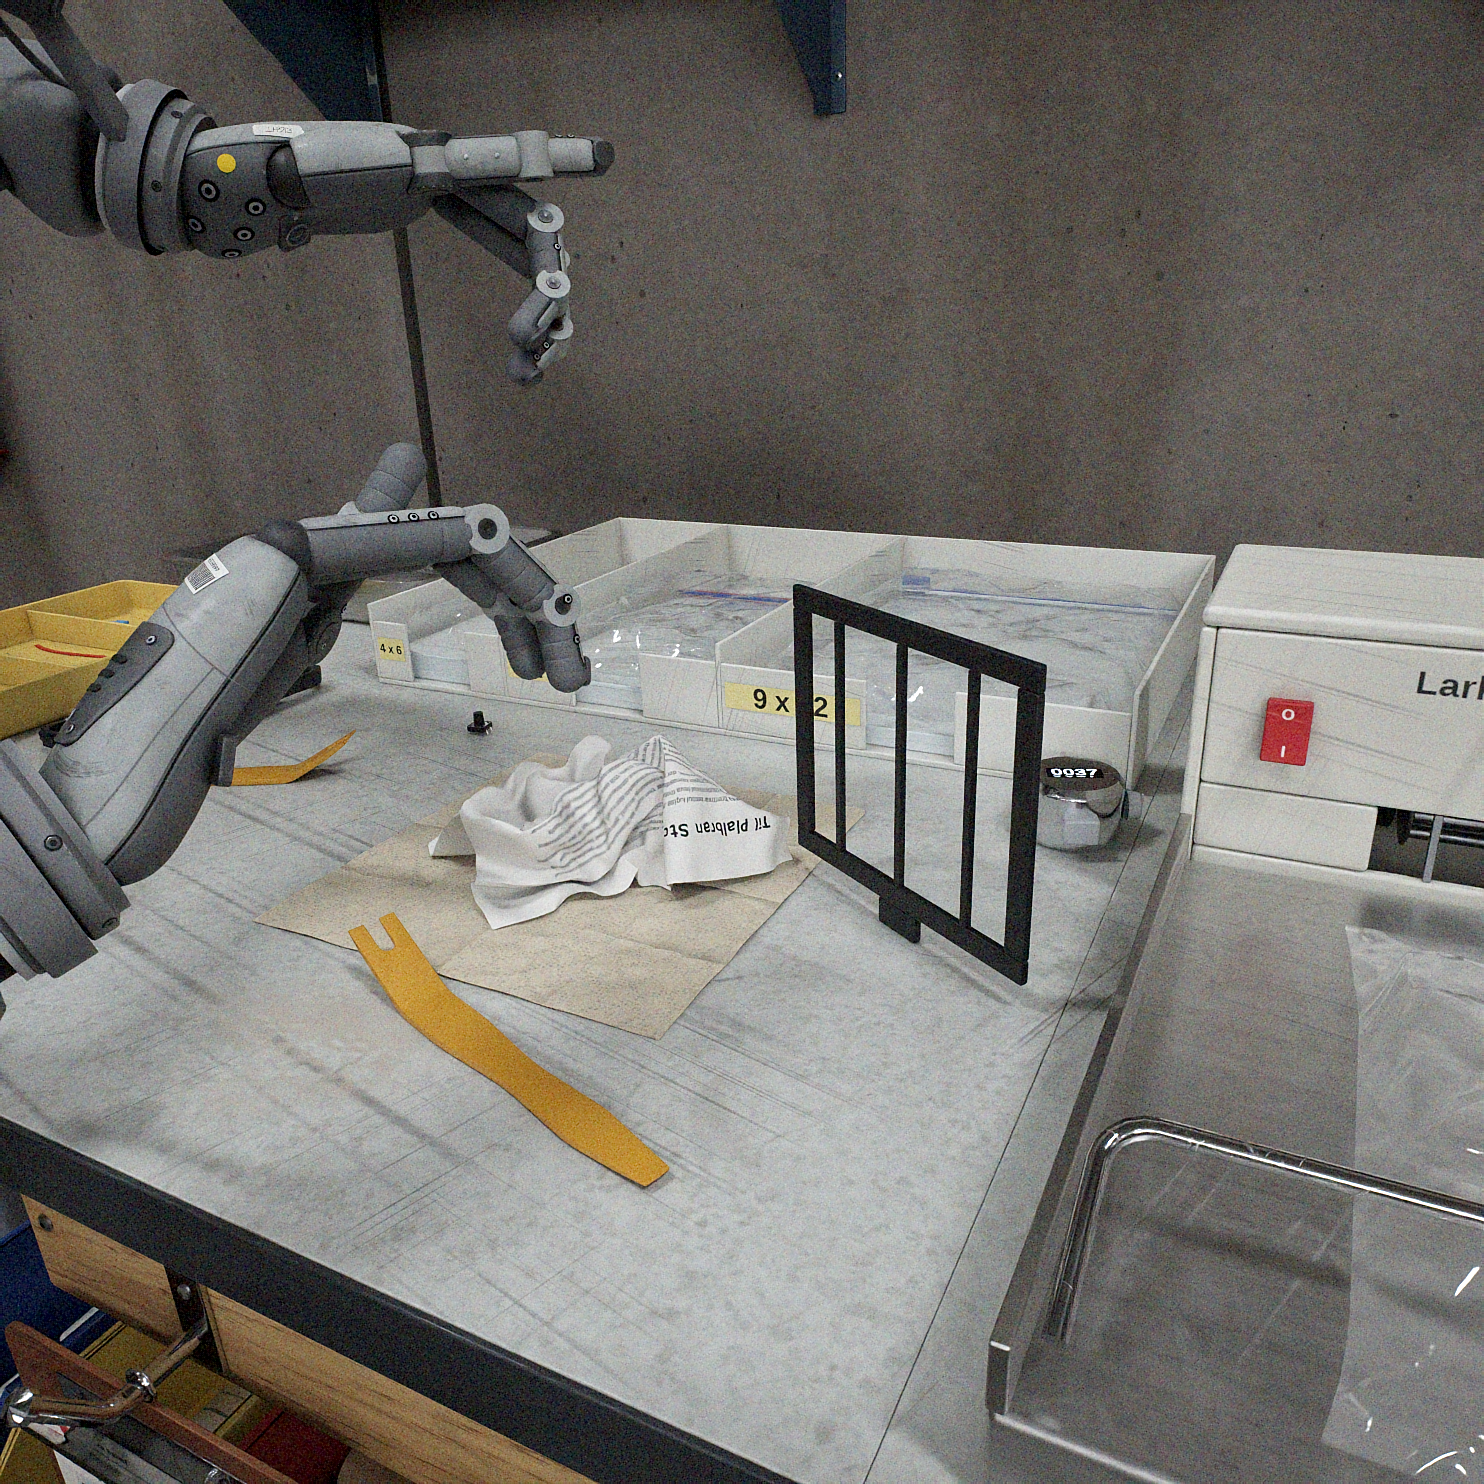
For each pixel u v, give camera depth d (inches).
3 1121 15.55
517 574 15.01
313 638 14.66
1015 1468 9.83
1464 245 30.25
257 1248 13.38
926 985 17.71
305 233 19.52
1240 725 17.65
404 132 18.88
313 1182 14.24
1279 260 32.25
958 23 33.88
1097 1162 10.57
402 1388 14.47
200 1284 15.89
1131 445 35.70
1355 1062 13.80
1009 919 16.60
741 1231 13.26
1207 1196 11.91
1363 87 30.08
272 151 18.20
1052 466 37.01
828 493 40.84
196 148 17.96
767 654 29.40
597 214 41.21
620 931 19.46
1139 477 35.92
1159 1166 12.33
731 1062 16.14
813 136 36.87
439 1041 16.62
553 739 27.96
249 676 12.67
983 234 35.56
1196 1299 10.73
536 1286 12.63
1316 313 32.29
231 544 13.23
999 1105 15.10
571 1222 13.48
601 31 38.85
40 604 37.88
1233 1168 12.26
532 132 18.45
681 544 37.53
